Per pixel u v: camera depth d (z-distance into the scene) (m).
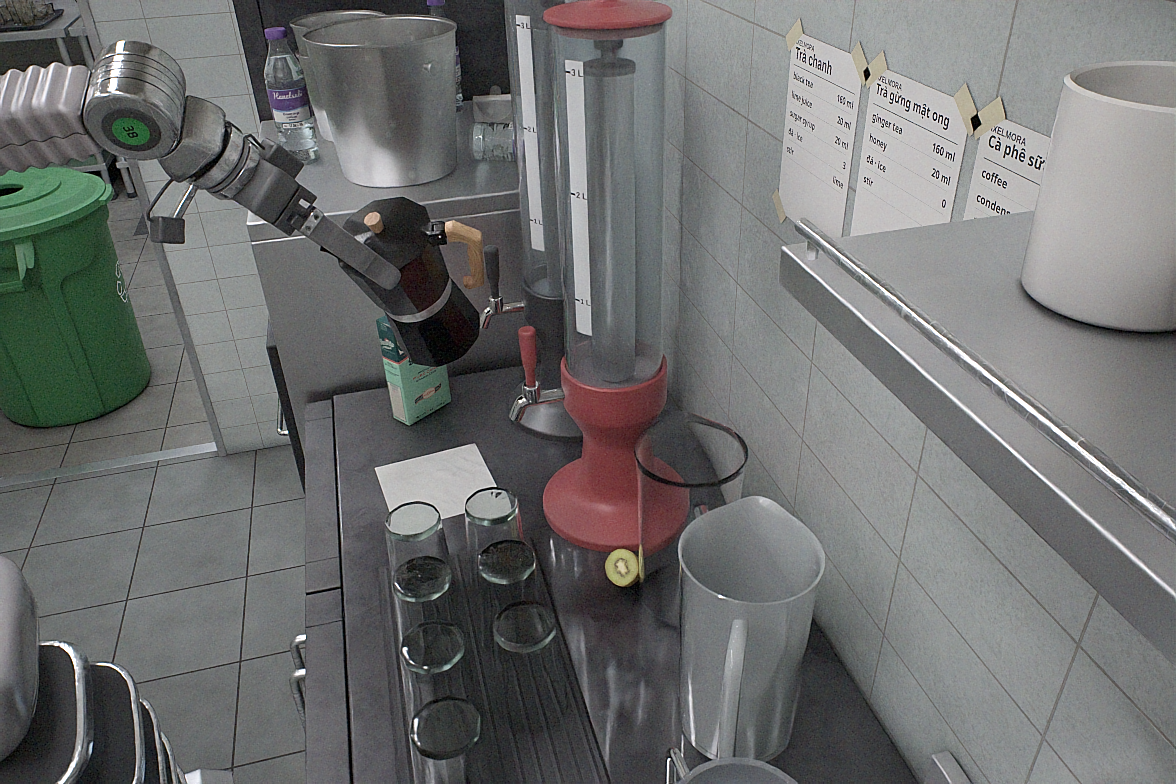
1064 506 0.293
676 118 1.222
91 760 1.206
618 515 1.163
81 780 1.181
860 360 0.405
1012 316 0.394
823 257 0.452
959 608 0.755
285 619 2.283
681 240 1.285
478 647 1.012
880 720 0.930
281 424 1.763
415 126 1.383
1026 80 0.581
